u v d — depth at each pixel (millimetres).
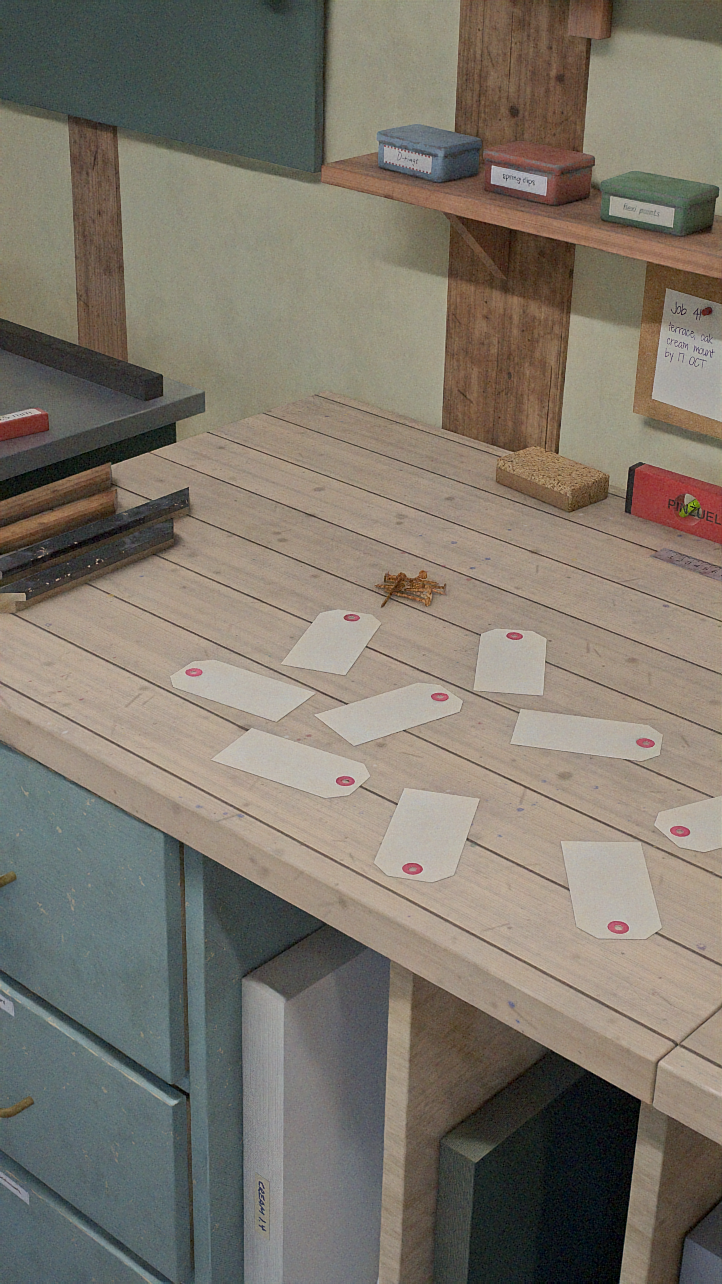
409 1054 1375
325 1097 1623
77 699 1566
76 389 2247
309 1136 1625
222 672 1612
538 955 1263
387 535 1882
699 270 1709
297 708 1560
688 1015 1209
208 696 1574
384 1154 1436
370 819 1410
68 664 1621
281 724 1536
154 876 1491
